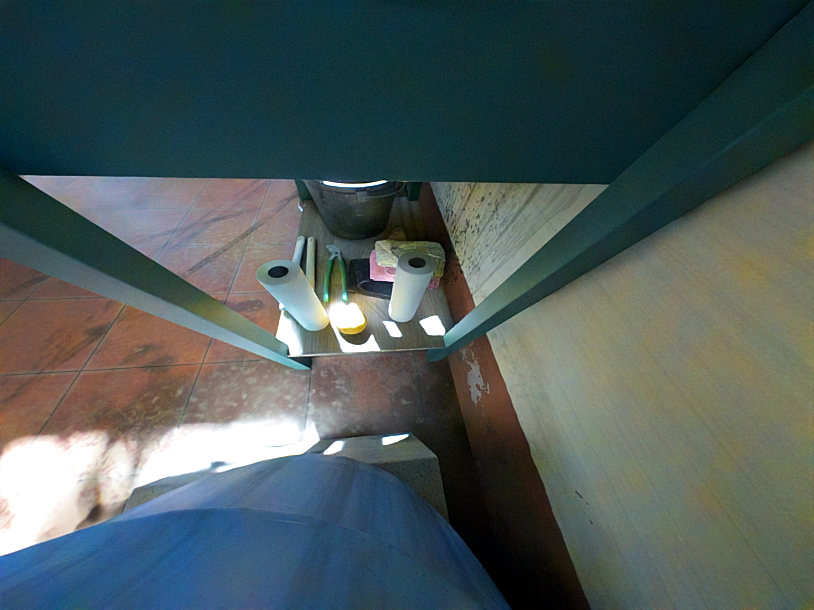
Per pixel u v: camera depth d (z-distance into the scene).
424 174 0.144
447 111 0.112
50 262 0.149
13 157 0.118
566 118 0.119
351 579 0.106
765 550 0.145
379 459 0.356
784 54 0.093
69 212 0.146
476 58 0.095
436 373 0.704
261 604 0.084
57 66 0.089
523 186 0.342
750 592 0.151
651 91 0.111
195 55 0.089
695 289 0.169
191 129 0.112
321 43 0.088
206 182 1.222
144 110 0.103
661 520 0.197
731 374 0.154
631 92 0.111
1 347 0.671
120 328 0.726
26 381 0.623
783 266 0.132
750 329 0.145
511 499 0.422
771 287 0.137
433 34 0.088
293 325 0.546
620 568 0.234
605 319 0.234
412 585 0.115
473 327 0.387
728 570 0.161
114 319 0.742
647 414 0.203
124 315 0.752
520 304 0.290
